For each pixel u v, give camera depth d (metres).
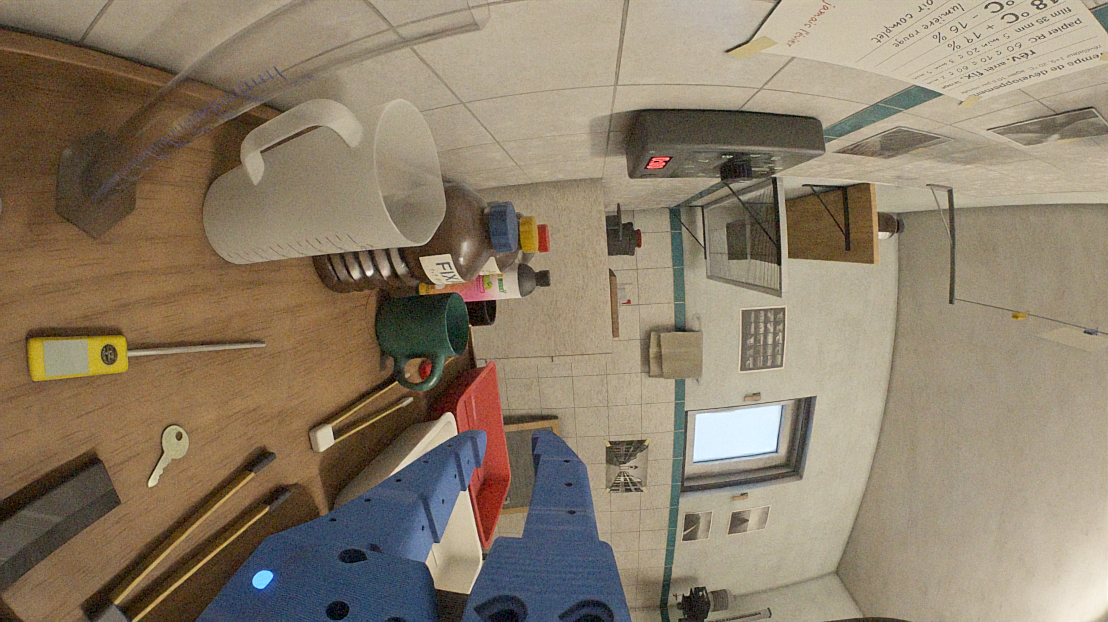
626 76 0.299
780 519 1.707
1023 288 0.670
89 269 0.105
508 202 0.342
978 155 0.342
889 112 0.295
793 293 1.511
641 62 0.271
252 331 0.250
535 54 0.252
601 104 0.369
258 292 0.259
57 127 0.063
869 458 1.606
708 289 1.545
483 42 0.226
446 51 0.231
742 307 1.544
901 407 1.411
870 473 1.610
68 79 0.059
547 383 1.670
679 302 1.561
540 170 0.679
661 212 1.505
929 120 0.284
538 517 0.070
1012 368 0.726
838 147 0.474
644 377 1.629
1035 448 0.562
